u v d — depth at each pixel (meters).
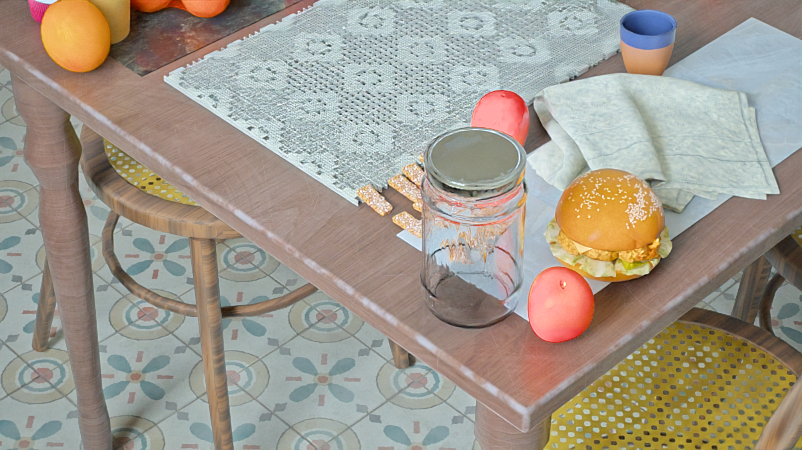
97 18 1.677
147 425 2.353
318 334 2.512
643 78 1.662
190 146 1.610
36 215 2.737
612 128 1.582
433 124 1.634
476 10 1.815
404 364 2.431
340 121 1.640
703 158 1.584
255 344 2.492
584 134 1.573
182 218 2.001
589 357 1.377
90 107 1.662
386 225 1.515
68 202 1.970
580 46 1.753
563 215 1.441
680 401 1.767
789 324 2.545
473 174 1.309
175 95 1.681
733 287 2.614
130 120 1.644
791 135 1.637
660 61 1.681
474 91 1.687
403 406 2.391
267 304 2.150
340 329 2.522
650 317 1.419
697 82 1.711
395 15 1.806
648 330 1.419
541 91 1.648
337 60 1.730
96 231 2.705
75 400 2.392
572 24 1.792
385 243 1.494
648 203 1.435
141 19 1.795
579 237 1.427
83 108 1.667
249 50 1.742
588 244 1.424
